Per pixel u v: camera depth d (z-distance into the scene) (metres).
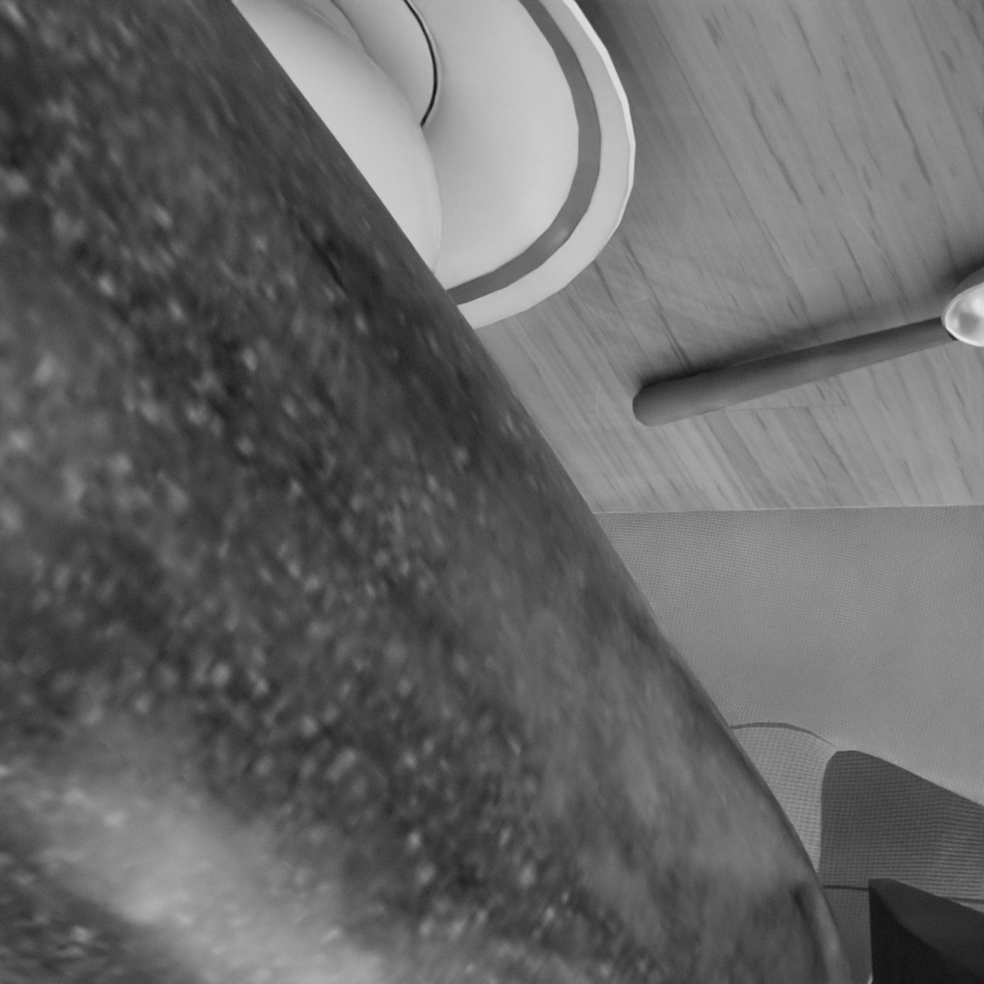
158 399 0.122
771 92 0.449
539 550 0.152
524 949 0.155
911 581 0.655
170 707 0.129
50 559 0.121
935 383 0.515
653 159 0.472
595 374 0.539
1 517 0.118
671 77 0.451
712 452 0.555
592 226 0.466
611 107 0.435
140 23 0.122
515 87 0.444
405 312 0.141
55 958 0.138
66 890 0.134
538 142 0.453
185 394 0.123
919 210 0.469
